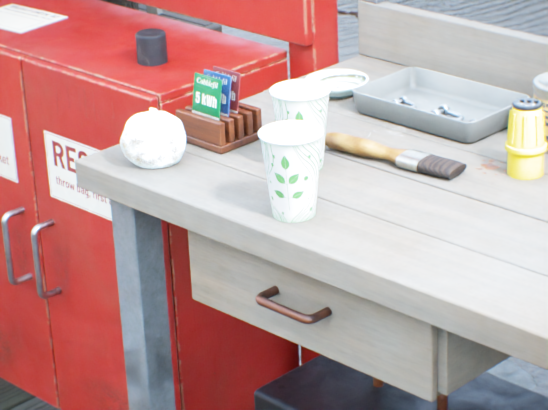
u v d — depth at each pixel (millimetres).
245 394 2747
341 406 2262
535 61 2273
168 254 2520
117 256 2216
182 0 2716
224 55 2579
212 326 2640
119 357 2697
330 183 2043
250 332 2713
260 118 2185
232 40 2651
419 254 1835
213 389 2683
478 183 2020
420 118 2183
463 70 2375
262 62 2559
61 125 2598
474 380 2313
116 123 2488
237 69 2522
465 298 1728
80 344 2772
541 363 1658
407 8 2432
